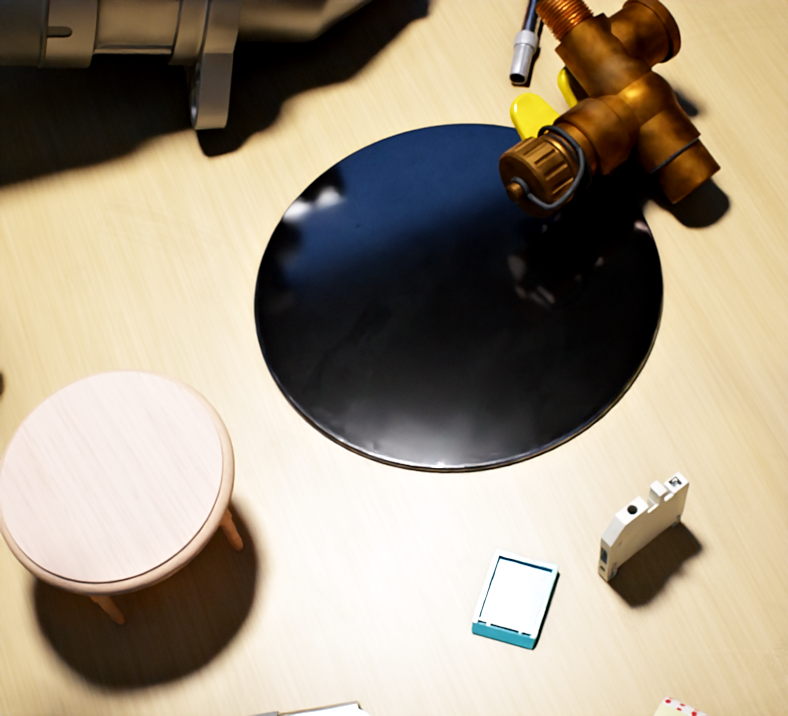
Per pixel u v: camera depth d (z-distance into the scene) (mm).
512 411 698
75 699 655
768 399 689
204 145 800
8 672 665
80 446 646
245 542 684
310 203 770
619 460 683
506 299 728
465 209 757
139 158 801
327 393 714
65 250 777
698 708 622
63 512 631
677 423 689
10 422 730
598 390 698
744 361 700
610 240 738
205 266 762
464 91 798
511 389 704
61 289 765
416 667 646
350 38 826
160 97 821
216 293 753
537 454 688
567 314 720
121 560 617
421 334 724
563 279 730
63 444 647
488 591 657
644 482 676
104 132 813
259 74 821
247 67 824
